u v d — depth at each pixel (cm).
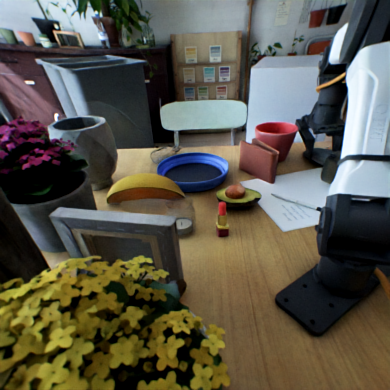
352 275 35.2
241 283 41.5
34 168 40.2
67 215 33.3
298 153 79.7
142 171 74.3
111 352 13.2
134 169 75.5
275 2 240.3
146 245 36.6
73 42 258.0
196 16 244.6
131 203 61.2
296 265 44.1
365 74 34.4
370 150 33.4
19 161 39.1
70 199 43.3
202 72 263.6
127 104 184.3
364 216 33.0
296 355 32.7
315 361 32.2
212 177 69.1
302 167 72.3
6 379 12.9
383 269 41.7
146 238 33.1
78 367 13.5
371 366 32.1
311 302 37.3
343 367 31.9
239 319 36.6
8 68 239.7
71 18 248.4
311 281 40.2
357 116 34.4
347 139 36.6
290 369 31.6
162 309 19.9
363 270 34.7
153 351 14.6
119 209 59.4
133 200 62.2
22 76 242.5
